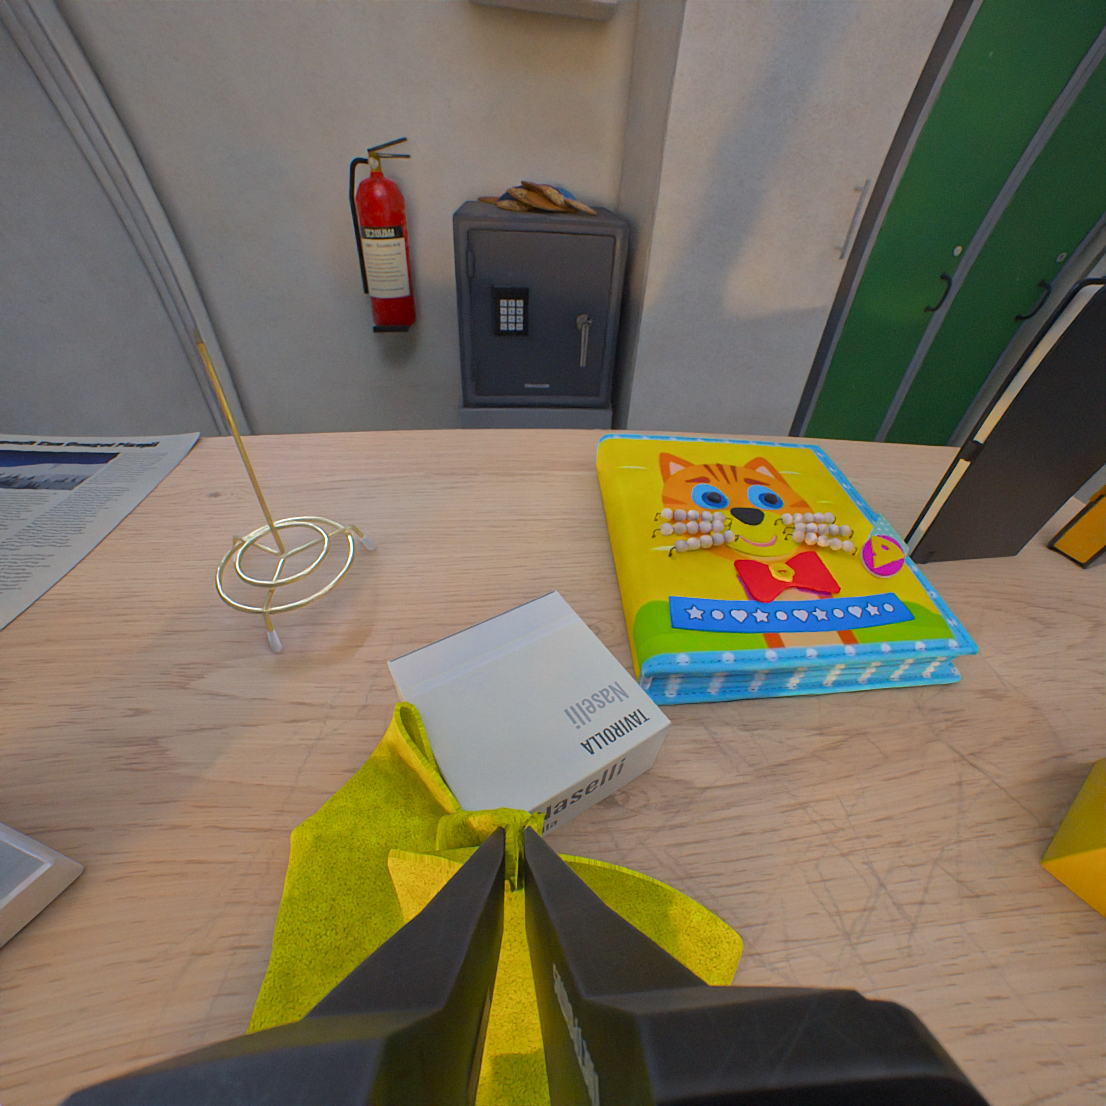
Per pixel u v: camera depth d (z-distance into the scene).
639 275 1.223
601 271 1.205
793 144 0.982
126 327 1.233
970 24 0.915
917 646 0.237
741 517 0.304
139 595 0.268
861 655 0.231
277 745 0.210
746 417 1.459
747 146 0.979
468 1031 0.063
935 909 0.175
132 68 1.131
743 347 1.305
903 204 1.102
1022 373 0.247
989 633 0.290
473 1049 0.066
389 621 0.270
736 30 0.857
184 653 0.241
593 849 0.189
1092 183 1.120
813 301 1.226
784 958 0.162
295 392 1.725
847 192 1.052
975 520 0.315
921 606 0.258
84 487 0.341
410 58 1.150
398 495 0.357
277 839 0.180
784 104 0.934
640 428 1.455
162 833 0.177
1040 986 0.161
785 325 1.268
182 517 0.324
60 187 1.082
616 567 0.300
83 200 1.131
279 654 0.247
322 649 0.252
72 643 0.239
